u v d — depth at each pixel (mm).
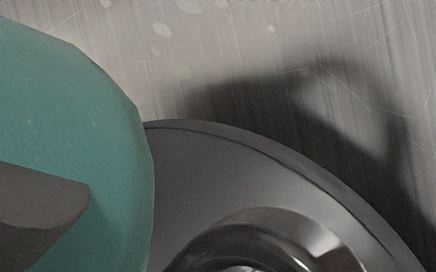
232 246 313
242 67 478
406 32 432
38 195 70
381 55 441
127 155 79
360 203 416
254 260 310
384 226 414
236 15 472
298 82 465
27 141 72
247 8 468
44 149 73
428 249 456
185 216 374
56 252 74
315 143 470
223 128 439
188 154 416
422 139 442
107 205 77
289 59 464
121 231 78
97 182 77
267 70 472
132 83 514
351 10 442
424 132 441
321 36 453
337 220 403
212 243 317
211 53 485
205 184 395
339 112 459
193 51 490
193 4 482
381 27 437
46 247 72
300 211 398
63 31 527
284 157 423
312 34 455
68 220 71
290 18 458
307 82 463
